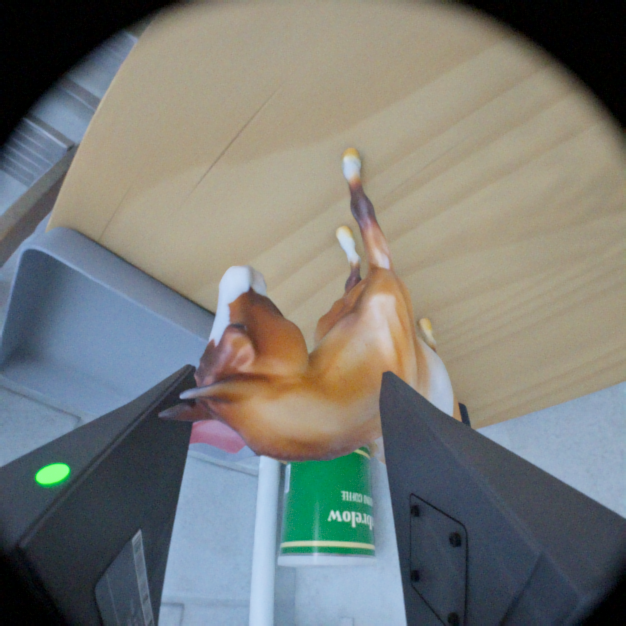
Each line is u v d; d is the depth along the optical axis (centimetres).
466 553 5.4
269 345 8.2
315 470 43.3
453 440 6.5
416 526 7.5
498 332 27.5
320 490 41.6
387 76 13.4
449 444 6.5
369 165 16.9
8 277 39.1
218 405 7.3
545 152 15.5
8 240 27.6
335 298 24.8
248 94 14.2
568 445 36.8
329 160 16.7
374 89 13.9
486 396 36.4
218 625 42.1
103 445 5.5
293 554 38.5
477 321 26.4
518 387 34.7
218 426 40.4
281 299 25.1
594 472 33.5
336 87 13.9
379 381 11.0
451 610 5.7
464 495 5.7
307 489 42.2
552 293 23.6
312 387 8.6
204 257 22.0
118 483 5.7
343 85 13.8
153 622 6.8
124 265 21.4
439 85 13.6
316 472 43.1
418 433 7.6
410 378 12.1
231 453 45.5
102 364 32.4
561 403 37.7
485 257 21.3
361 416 9.9
